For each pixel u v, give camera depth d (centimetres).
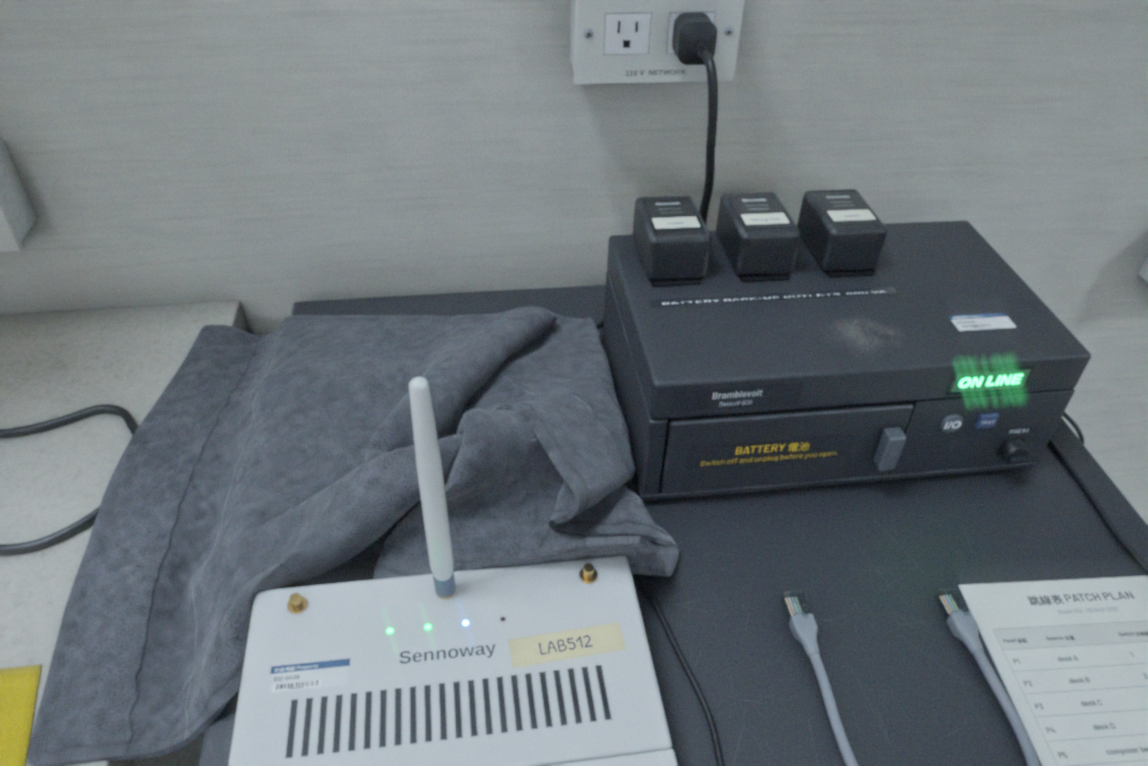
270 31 60.8
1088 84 71.7
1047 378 53.4
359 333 69.3
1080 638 49.3
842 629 49.6
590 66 60.9
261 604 45.9
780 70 67.6
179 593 52.4
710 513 56.2
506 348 63.1
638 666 43.6
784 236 56.4
